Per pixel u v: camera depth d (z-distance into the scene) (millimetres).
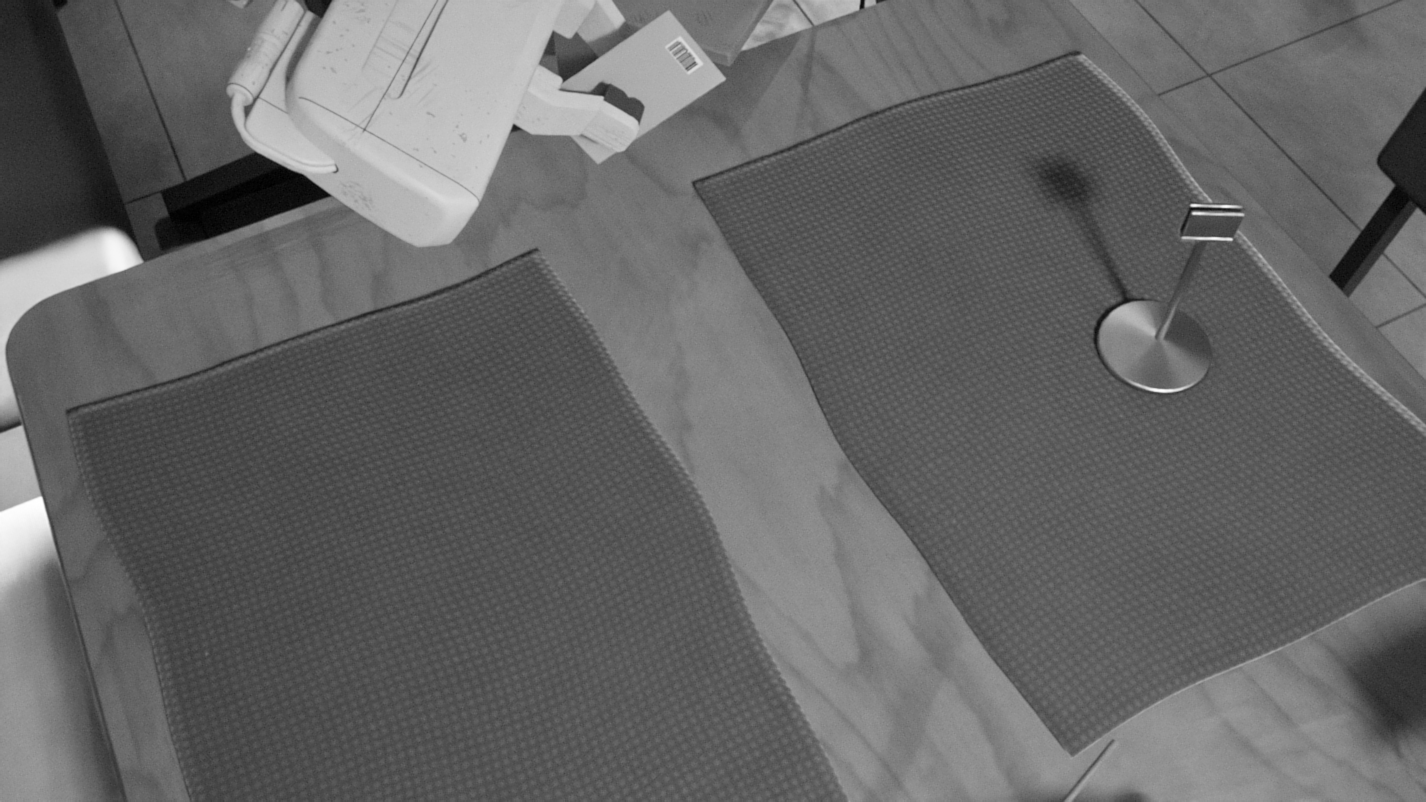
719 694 737
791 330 866
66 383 852
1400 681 742
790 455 820
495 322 869
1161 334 840
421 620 763
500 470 814
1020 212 919
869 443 821
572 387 844
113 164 1962
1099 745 724
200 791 711
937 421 830
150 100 2030
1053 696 735
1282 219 1893
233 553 785
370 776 716
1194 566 777
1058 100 972
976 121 962
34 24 1463
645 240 910
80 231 1305
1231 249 898
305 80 475
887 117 964
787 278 888
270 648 754
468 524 795
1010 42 1009
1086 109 967
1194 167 942
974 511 796
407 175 480
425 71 499
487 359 855
